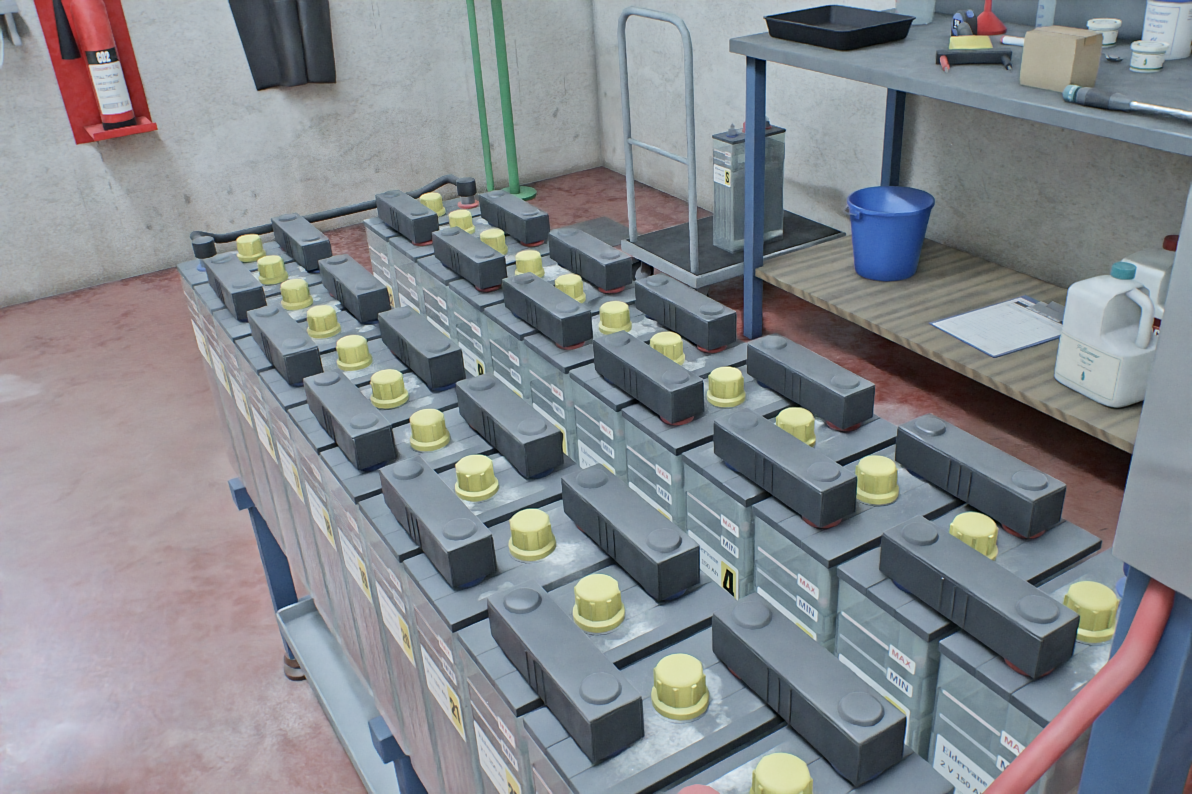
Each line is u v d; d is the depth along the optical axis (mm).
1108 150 2653
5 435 2929
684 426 1120
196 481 2664
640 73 4325
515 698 790
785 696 734
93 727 1946
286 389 1246
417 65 4187
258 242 1620
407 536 976
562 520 984
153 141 3793
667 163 4352
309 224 1612
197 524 2498
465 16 4212
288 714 1946
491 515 998
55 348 3415
